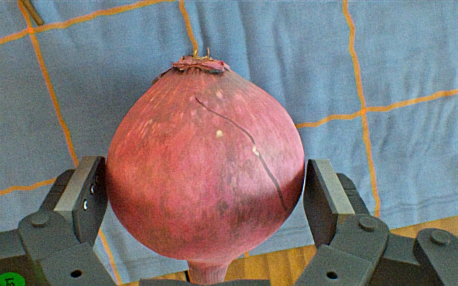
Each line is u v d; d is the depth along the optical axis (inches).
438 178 8.50
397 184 8.53
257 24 7.70
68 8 7.64
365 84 7.98
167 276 9.19
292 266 9.10
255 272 9.15
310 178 6.50
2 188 8.61
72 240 4.67
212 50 7.83
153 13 7.66
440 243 4.76
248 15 7.66
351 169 8.44
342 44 7.79
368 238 4.87
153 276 9.15
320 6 7.61
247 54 7.85
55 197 5.72
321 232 5.84
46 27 7.72
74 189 5.61
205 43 7.80
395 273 4.93
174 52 7.85
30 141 8.33
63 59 7.90
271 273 9.15
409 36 7.74
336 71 7.92
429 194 8.59
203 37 7.77
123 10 7.65
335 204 5.50
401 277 4.93
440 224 8.81
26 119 8.21
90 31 7.76
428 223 8.81
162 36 7.77
